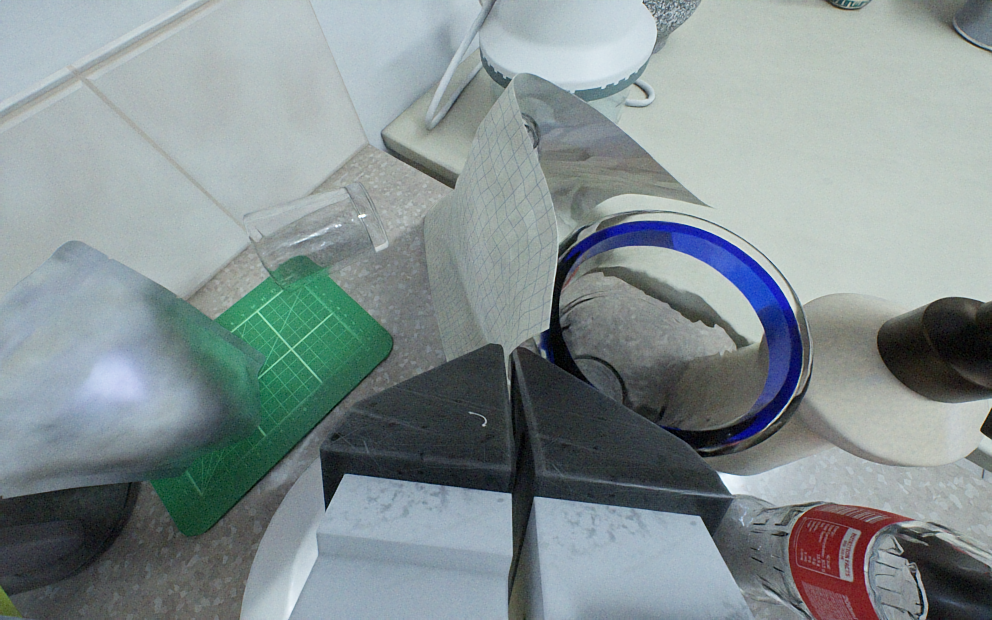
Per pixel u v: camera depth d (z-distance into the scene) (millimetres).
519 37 256
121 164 226
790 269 292
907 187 321
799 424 156
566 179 290
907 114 360
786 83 388
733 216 317
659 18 364
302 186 340
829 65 397
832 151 344
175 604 216
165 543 230
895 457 124
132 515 238
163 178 248
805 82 387
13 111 182
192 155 255
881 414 123
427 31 374
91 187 220
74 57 194
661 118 374
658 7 355
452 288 270
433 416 57
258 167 297
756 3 455
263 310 296
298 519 218
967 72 381
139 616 214
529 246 101
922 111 360
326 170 352
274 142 297
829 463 231
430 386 69
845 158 339
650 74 405
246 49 248
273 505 237
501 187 114
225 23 231
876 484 225
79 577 225
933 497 221
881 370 123
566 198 312
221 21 229
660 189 237
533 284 90
